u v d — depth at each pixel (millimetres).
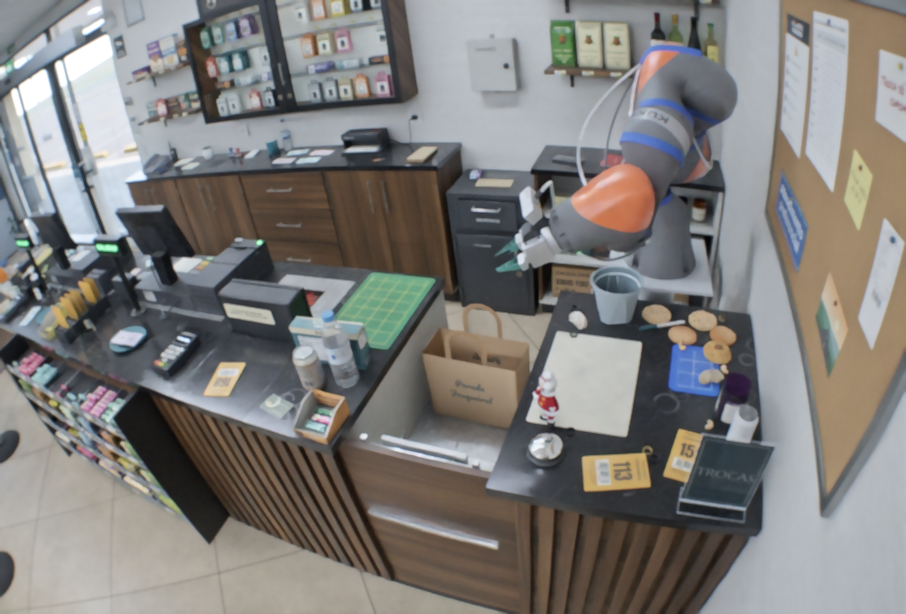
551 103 2596
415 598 1772
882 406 446
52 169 4511
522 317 3046
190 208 3508
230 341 1611
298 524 1726
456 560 1470
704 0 1802
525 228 1006
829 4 584
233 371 1482
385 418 1479
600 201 916
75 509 2155
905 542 334
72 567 1857
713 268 2499
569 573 1255
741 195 1729
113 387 1717
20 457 2466
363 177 2848
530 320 3016
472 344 1645
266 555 1960
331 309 1681
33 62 3503
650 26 2149
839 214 661
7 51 3708
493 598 1576
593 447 1131
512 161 2885
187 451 1710
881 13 400
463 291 3113
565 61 2333
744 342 1322
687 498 967
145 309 1839
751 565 884
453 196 2749
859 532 452
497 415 1600
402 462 1222
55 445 2547
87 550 1948
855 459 495
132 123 3680
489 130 2817
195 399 1404
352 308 1668
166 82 3336
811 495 660
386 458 1237
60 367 1866
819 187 766
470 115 2800
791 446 827
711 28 2030
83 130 4052
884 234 485
